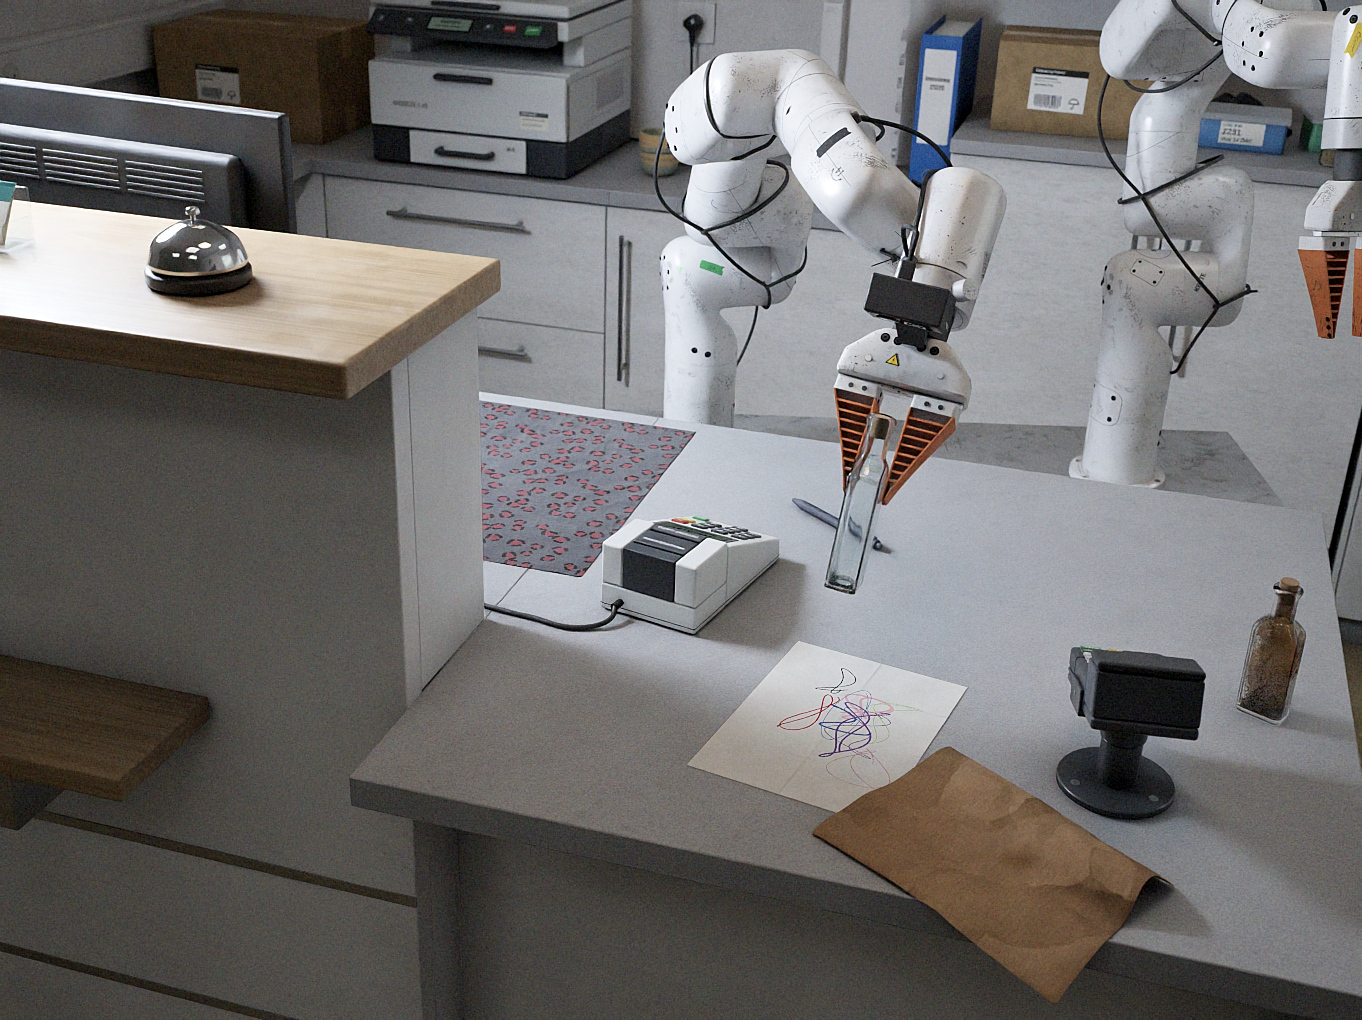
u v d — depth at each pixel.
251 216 1.532
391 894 1.480
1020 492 1.842
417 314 1.240
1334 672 1.491
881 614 1.565
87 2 3.270
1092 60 2.840
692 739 1.354
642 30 3.415
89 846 1.579
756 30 3.342
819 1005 1.500
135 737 1.384
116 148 1.536
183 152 1.512
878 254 1.462
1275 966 1.118
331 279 1.313
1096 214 2.838
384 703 1.392
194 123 1.515
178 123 1.522
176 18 3.476
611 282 3.171
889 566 1.660
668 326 2.037
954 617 1.564
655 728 1.368
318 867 1.496
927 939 1.432
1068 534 1.744
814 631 1.530
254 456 1.326
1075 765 1.324
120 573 1.422
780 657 1.484
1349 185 1.498
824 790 1.291
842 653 1.492
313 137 3.355
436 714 1.377
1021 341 2.971
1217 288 1.972
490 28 3.020
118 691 1.451
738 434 1.976
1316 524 1.788
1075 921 1.149
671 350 2.043
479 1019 1.642
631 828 1.238
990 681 1.456
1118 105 2.860
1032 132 2.916
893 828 1.239
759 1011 1.525
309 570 1.357
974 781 1.294
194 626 1.421
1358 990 1.098
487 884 1.563
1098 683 1.196
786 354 3.121
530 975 1.595
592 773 1.304
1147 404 2.041
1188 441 2.259
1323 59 1.541
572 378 3.285
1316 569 1.685
